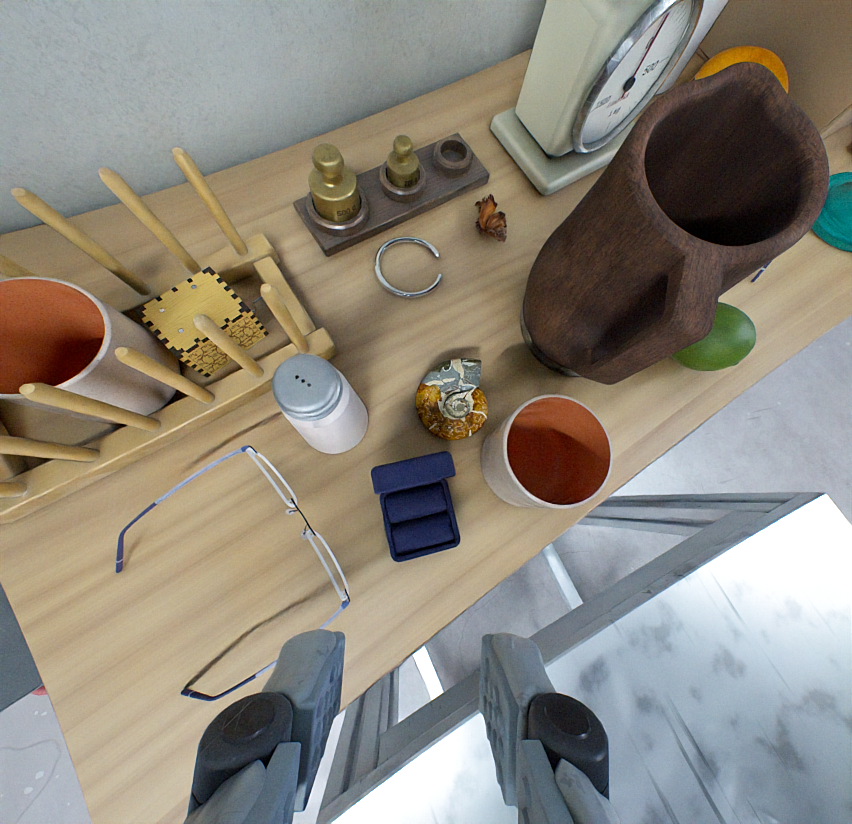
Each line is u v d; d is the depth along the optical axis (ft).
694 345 1.058
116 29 0.877
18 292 0.786
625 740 0.860
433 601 0.939
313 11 1.025
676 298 0.588
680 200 0.853
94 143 1.003
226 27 0.958
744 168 0.737
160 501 0.832
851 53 1.291
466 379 1.005
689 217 0.864
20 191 0.703
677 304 0.584
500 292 1.192
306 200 1.107
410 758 0.805
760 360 1.243
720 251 0.605
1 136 0.923
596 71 1.017
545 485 1.046
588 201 0.751
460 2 1.219
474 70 1.435
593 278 0.766
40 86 0.889
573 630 0.973
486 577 0.969
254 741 0.185
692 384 1.190
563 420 0.962
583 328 0.863
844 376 4.725
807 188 0.649
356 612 0.912
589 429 0.885
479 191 1.283
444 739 0.817
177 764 0.809
